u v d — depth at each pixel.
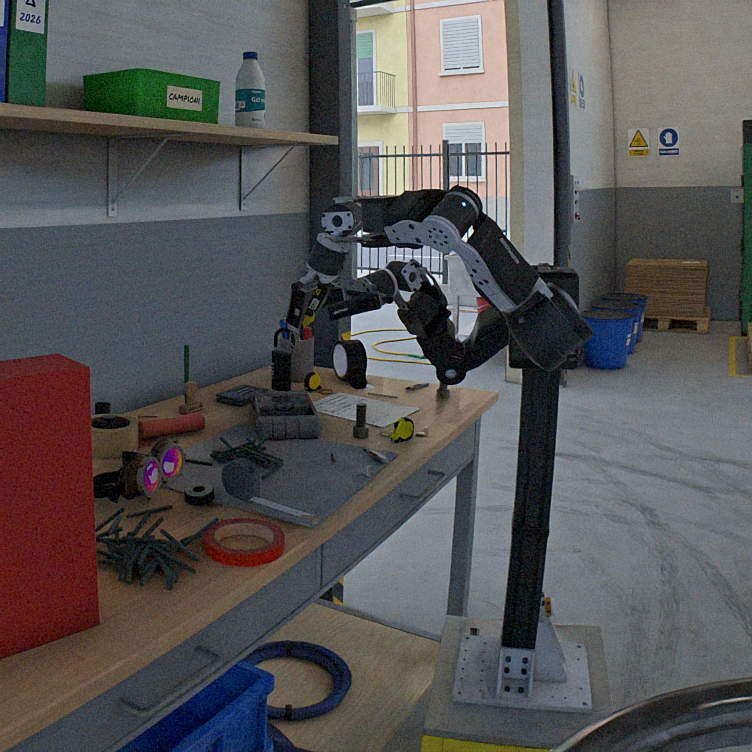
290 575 0.917
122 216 1.510
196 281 1.689
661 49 6.579
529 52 4.707
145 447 1.254
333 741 1.184
